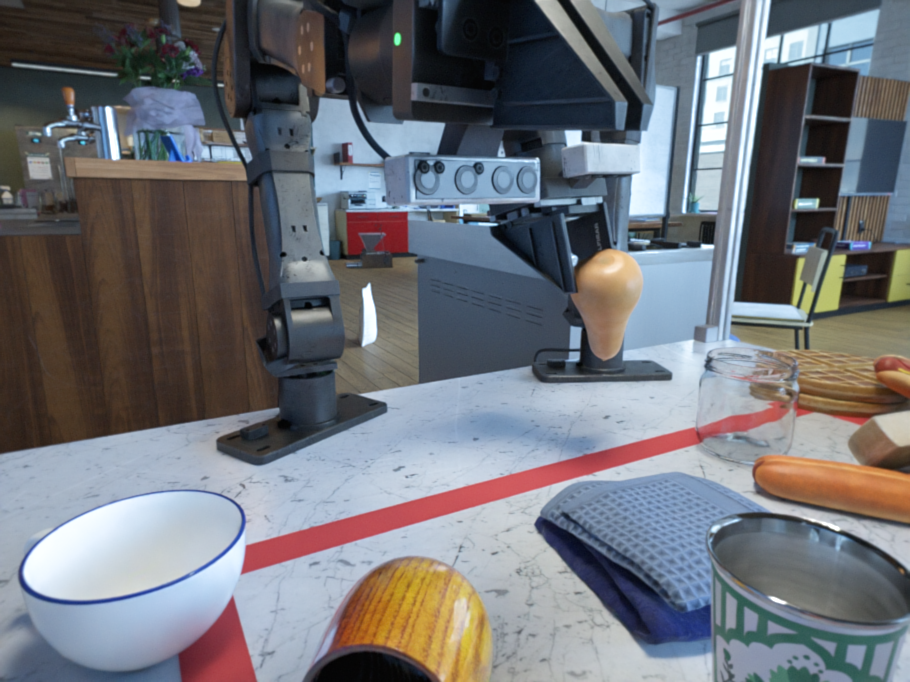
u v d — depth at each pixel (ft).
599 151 1.664
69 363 5.082
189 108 7.307
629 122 0.797
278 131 2.039
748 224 16.160
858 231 18.412
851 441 1.756
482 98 0.954
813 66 14.625
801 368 2.531
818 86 16.175
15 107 25.321
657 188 15.543
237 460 1.909
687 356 3.161
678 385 2.674
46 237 4.835
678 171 25.825
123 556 1.236
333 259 31.591
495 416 2.289
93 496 1.688
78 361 5.110
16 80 25.173
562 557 1.398
